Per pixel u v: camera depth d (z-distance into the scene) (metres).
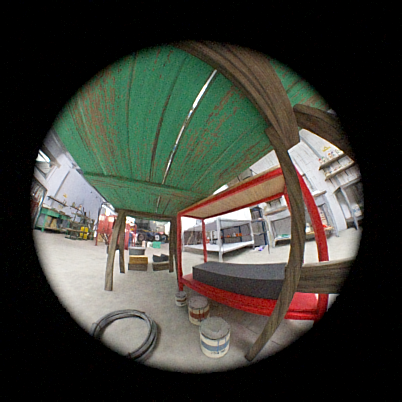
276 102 0.067
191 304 0.266
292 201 0.104
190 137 0.210
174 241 0.794
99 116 0.081
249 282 0.264
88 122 0.076
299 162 1.263
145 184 0.375
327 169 0.644
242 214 1.882
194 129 0.186
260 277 0.250
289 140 0.135
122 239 0.701
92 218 3.581
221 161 0.301
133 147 0.206
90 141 0.125
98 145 0.150
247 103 0.107
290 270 0.082
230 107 0.125
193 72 0.057
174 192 0.466
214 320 0.163
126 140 0.177
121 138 0.165
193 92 0.097
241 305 0.206
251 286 0.250
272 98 0.063
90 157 0.171
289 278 0.077
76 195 2.082
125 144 0.187
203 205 0.528
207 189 0.494
